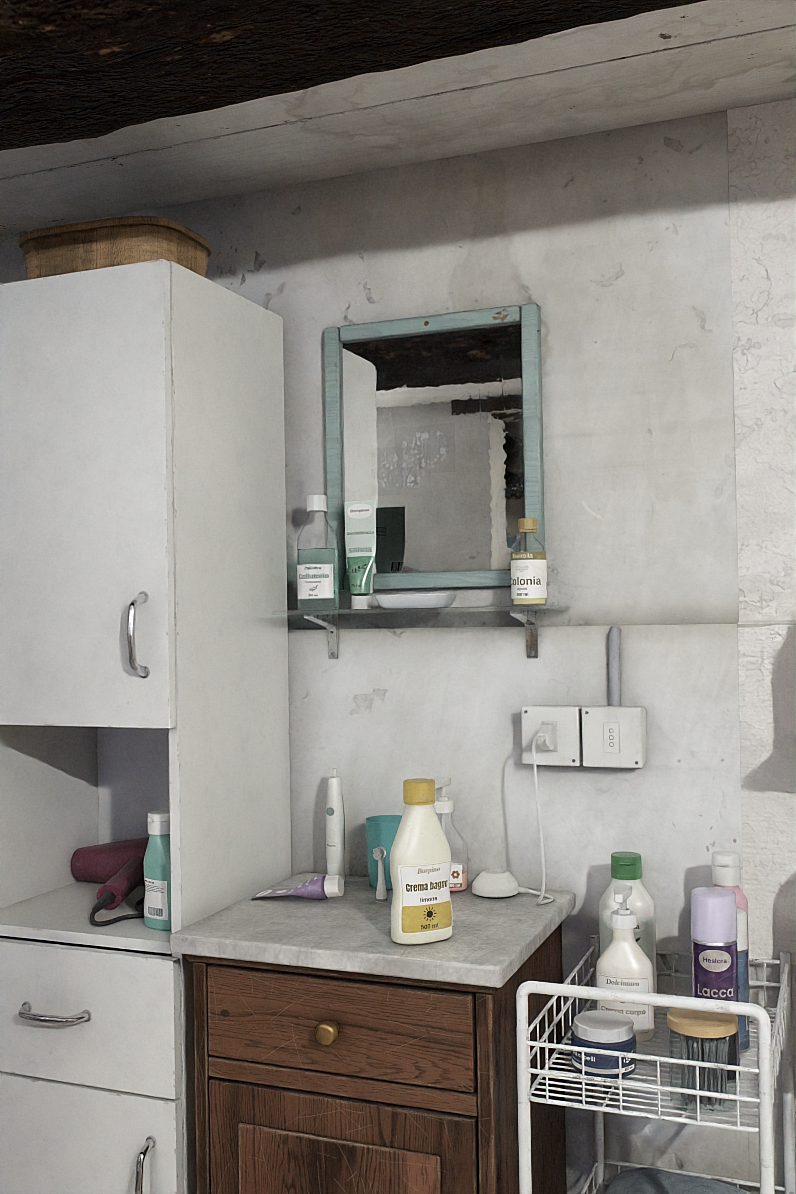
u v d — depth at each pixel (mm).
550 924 1515
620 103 1601
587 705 1662
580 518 1699
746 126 1616
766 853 1570
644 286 1667
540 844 1544
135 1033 1533
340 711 1805
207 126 1653
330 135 1691
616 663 1631
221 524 1651
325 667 1815
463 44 1074
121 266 1553
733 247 1622
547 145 1723
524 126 1671
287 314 1882
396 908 1400
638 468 1669
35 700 1599
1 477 1625
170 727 1520
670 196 1655
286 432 1881
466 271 1768
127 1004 1538
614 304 1683
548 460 1717
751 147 1613
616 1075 1304
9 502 1619
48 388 1596
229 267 1922
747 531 1611
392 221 1814
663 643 1623
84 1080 1563
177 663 1536
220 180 1857
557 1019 1415
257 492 1753
